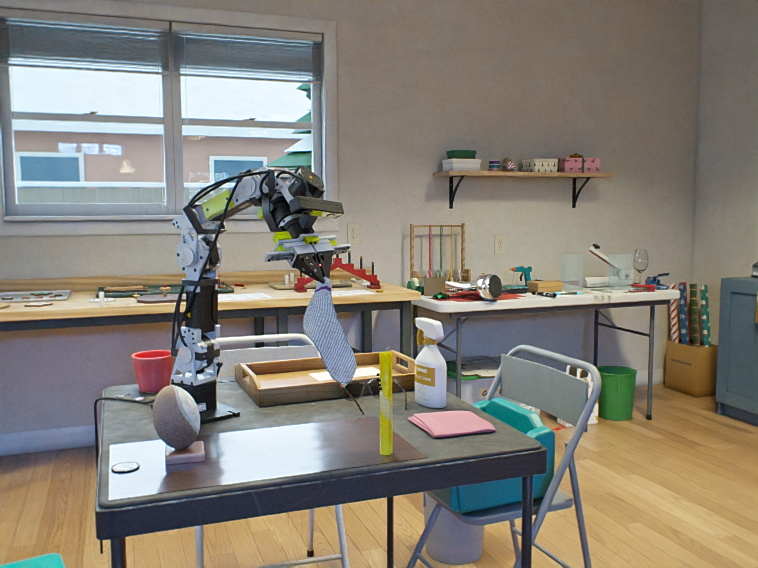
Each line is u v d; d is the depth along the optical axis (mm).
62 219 3509
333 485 1301
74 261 3572
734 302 4024
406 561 2454
